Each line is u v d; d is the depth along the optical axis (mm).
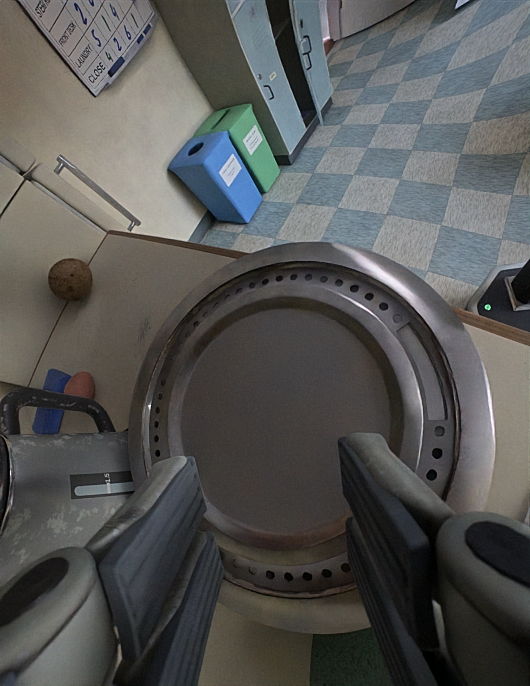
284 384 198
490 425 123
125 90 1114
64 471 206
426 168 1304
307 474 169
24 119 886
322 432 174
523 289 653
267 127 1550
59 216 624
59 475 199
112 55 1009
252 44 1113
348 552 74
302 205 1621
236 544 164
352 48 2115
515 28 1344
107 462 249
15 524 158
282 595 141
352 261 197
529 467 180
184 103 1388
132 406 252
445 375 151
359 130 1644
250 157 1548
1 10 801
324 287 211
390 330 176
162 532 52
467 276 1041
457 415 138
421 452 143
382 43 1922
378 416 161
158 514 53
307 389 189
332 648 175
